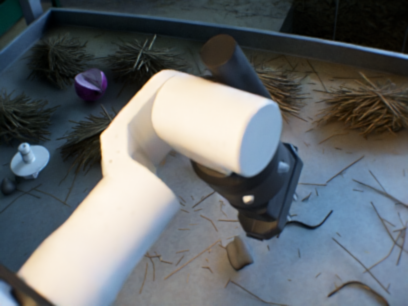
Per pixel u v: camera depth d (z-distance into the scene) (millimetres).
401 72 912
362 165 751
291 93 882
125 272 338
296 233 671
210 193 735
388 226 660
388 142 783
